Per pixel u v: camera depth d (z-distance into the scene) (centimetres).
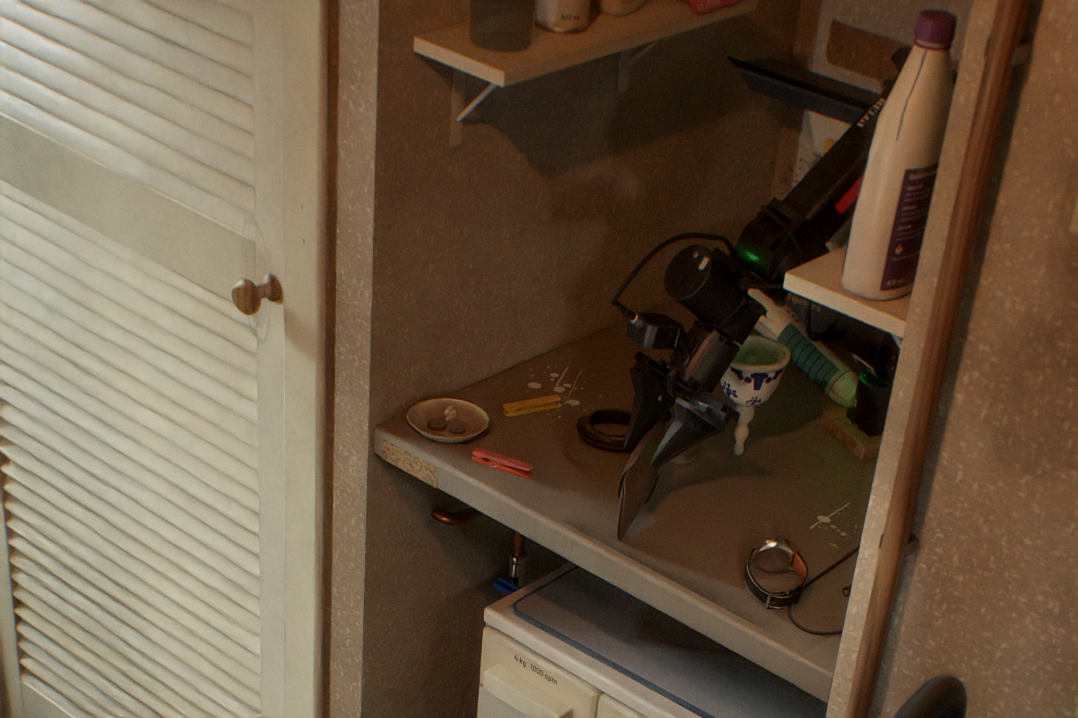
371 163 209.6
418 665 256.6
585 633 231.4
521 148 225.8
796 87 237.5
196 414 251.4
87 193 245.9
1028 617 174.9
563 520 214.0
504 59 201.4
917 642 184.6
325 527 241.0
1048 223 158.5
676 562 208.8
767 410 237.9
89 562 282.3
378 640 247.6
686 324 255.3
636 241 250.5
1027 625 175.3
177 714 283.8
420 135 212.5
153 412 257.7
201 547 262.1
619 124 237.2
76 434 271.6
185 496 259.9
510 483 219.5
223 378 242.4
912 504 175.8
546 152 229.4
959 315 167.4
